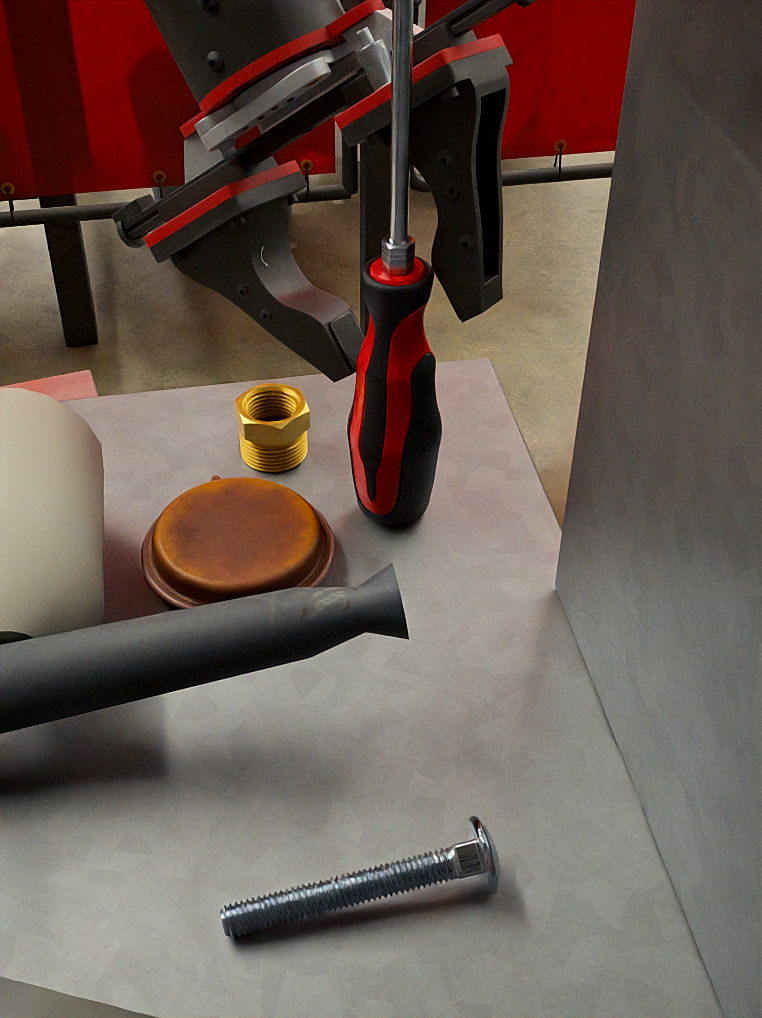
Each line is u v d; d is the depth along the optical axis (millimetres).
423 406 445
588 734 411
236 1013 342
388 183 1799
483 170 418
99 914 363
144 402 537
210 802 391
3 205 2389
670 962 353
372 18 401
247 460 505
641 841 382
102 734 410
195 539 448
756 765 302
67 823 385
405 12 362
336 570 465
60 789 394
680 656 343
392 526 482
